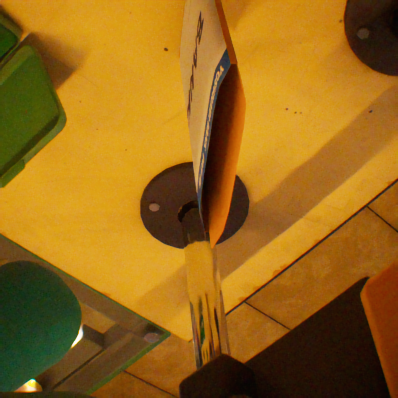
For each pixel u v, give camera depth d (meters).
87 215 0.565
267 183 0.555
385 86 0.511
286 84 0.508
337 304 0.428
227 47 0.316
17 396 0.074
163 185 0.544
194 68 0.385
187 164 0.539
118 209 0.563
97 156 0.535
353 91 0.513
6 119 0.477
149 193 0.549
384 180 0.559
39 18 0.473
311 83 0.508
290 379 0.413
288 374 0.418
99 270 0.598
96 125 0.521
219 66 0.319
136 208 0.563
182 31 0.448
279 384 0.418
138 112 0.516
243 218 0.566
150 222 0.563
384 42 0.483
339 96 0.515
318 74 0.504
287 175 0.552
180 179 0.541
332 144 0.538
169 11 0.474
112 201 0.559
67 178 0.545
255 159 0.542
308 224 0.580
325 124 0.528
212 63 0.330
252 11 0.476
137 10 0.473
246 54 0.494
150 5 0.471
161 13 0.475
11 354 0.150
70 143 0.528
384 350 0.297
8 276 0.161
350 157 0.545
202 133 0.346
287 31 0.485
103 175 0.545
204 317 0.460
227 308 0.629
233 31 0.484
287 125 0.527
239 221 0.567
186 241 0.524
